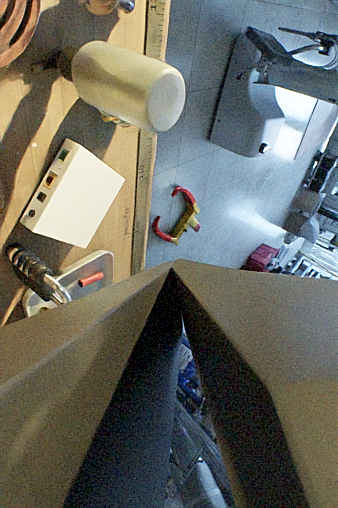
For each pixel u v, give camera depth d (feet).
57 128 1.104
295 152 13.493
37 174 1.132
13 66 0.901
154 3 1.149
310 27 8.761
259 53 6.214
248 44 6.208
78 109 1.131
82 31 1.004
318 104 12.586
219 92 6.903
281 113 7.371
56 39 0.956
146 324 0.175
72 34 0.985
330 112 14.580
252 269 16.281
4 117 0.950
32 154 1.079
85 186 1.211
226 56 6.463
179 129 6.454
